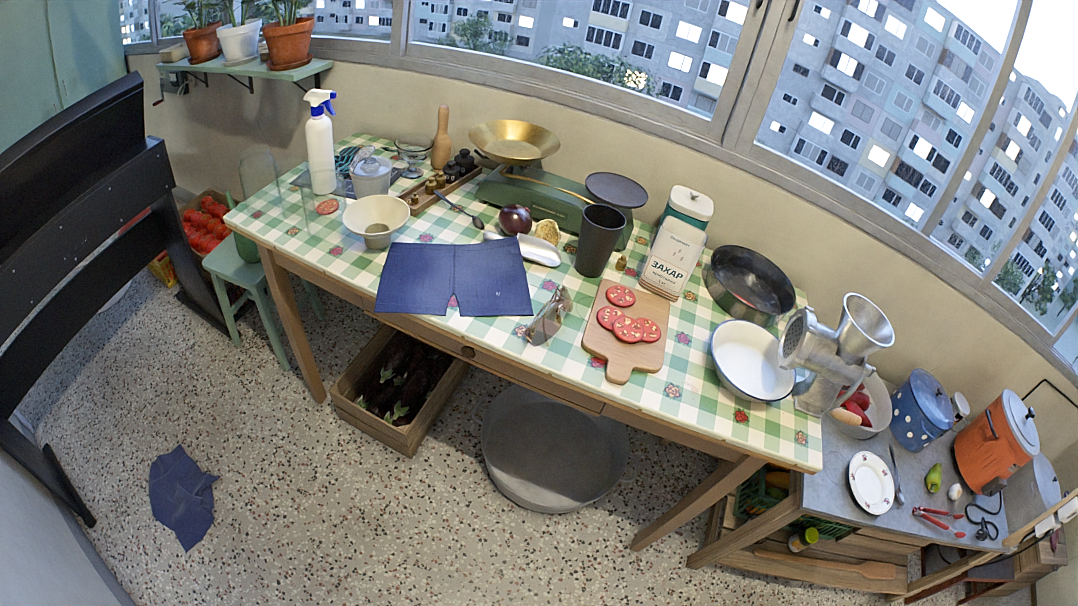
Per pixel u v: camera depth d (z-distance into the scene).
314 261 0.790
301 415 1.328
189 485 1.006
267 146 1.450
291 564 0.954
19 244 0.493
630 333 0.758
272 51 0.969
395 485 1.233
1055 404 0.716
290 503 1.094
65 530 0.570
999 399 0.700
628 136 0.976
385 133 1.221
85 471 0.847
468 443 1.395
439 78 1.047
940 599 0.940
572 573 1.117
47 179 0.564
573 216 0.945
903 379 1.030
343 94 1.178
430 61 1.046
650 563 1.163
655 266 0.847
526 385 0.836
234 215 0.851
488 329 0.746
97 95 0.626
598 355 0.735
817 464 0.627
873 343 0.547
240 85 1.297
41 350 0.730
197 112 1.493
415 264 0.828
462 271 0.835
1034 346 0.717
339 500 1.150
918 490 0.751
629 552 1.187
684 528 1.263
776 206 0.929
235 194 1.743
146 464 0.990
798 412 0.711
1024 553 0.682
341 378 1.283
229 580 0.844
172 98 1.506
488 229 0.950
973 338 0.829
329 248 0.824
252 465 1.143
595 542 1.202
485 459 1.232
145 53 1.404
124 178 0.812
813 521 1.098
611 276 0.903
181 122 1.589
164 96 1.522
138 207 0.902
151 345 1.330
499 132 0.995
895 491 0.751
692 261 0.799
